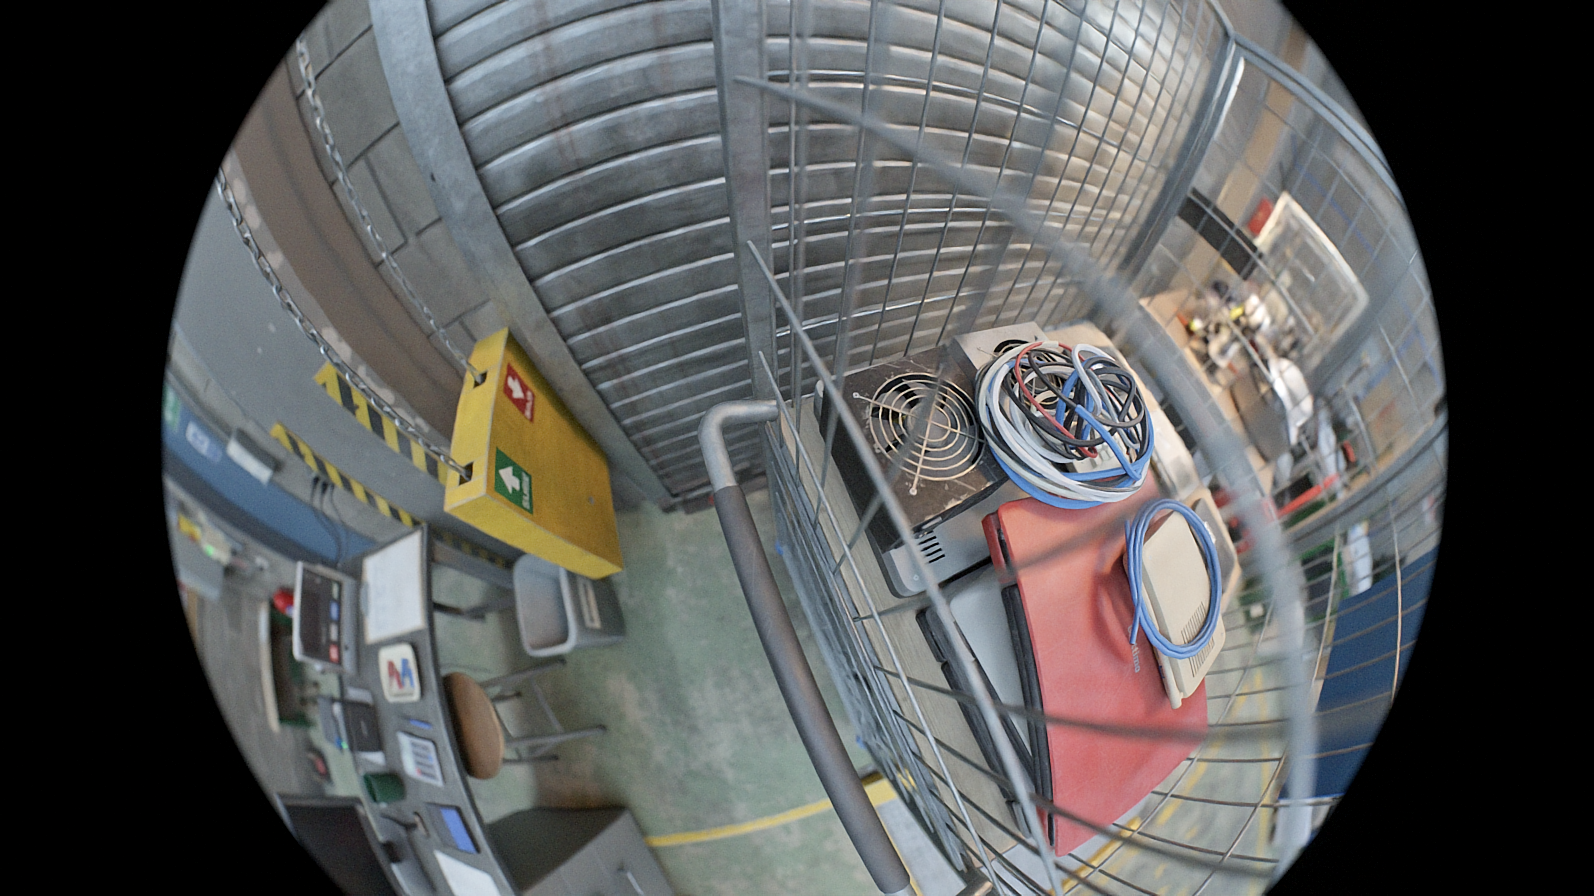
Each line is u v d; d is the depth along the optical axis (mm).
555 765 814
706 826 775
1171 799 547
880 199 615
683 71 312
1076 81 398
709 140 420
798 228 166
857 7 278
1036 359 363
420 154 213
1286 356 730
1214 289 780
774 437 475
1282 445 524
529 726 877
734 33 124
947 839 230
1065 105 458
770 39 308
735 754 936
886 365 348
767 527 1354
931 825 325
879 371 344
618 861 497
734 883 640
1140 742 156
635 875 498
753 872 676
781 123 433
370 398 225
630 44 249
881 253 737
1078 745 170
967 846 187
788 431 479
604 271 530
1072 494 253
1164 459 436
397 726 279
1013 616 248
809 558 526
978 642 272
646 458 1037
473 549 771
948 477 306
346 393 262
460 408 466
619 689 1018
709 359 818
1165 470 430
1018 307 1112
